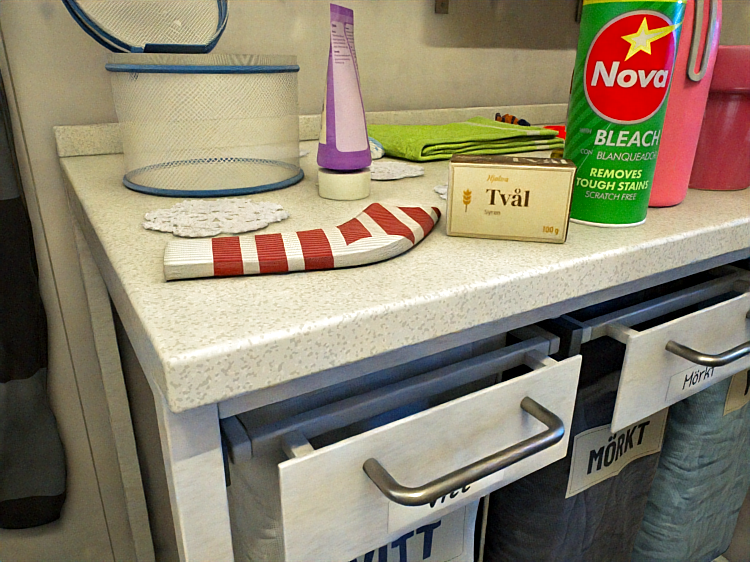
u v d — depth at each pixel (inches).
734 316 20.97
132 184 19.77
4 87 24.76
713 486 32.10
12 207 24.96
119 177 22.05
